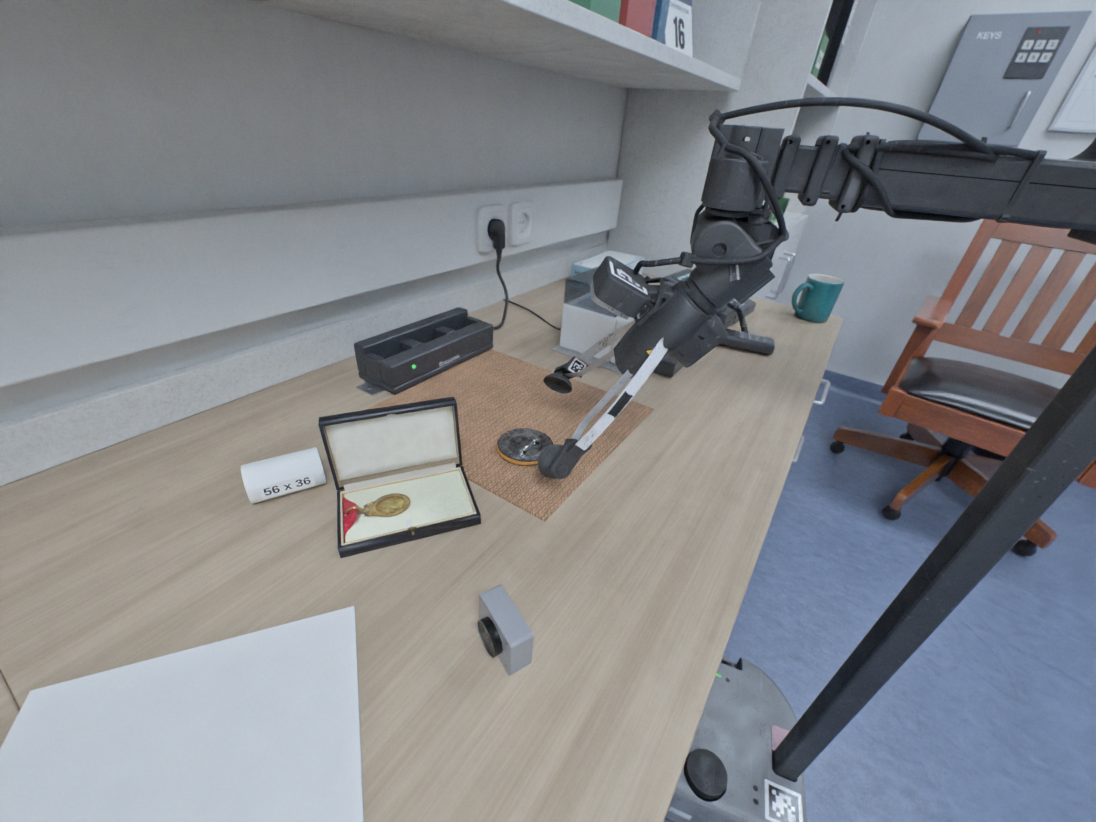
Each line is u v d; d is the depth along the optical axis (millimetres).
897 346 2224
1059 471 419
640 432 638
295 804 272
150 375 564
